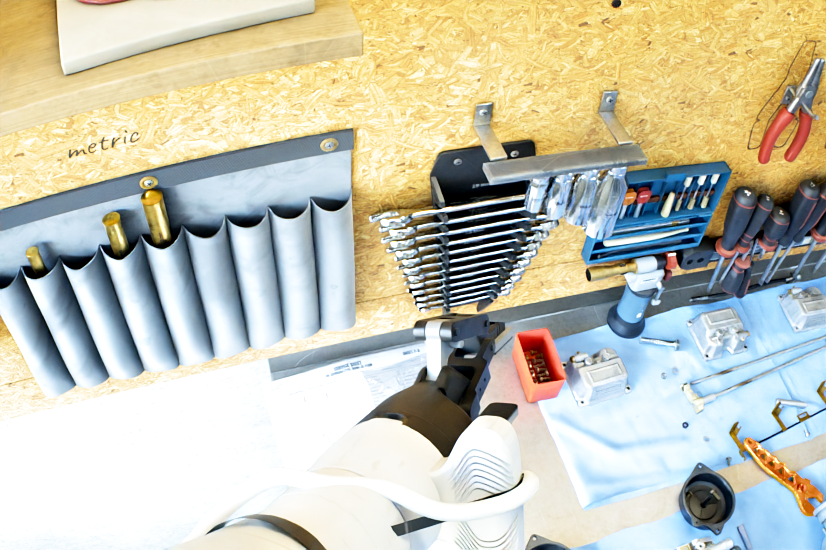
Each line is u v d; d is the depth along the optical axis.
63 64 0.422
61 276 0.750
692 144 0.824
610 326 1.084
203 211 0.747
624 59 0.696
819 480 0.982
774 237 0.957
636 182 0.837
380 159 0.751
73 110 0.434
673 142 0.816
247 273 0.801
